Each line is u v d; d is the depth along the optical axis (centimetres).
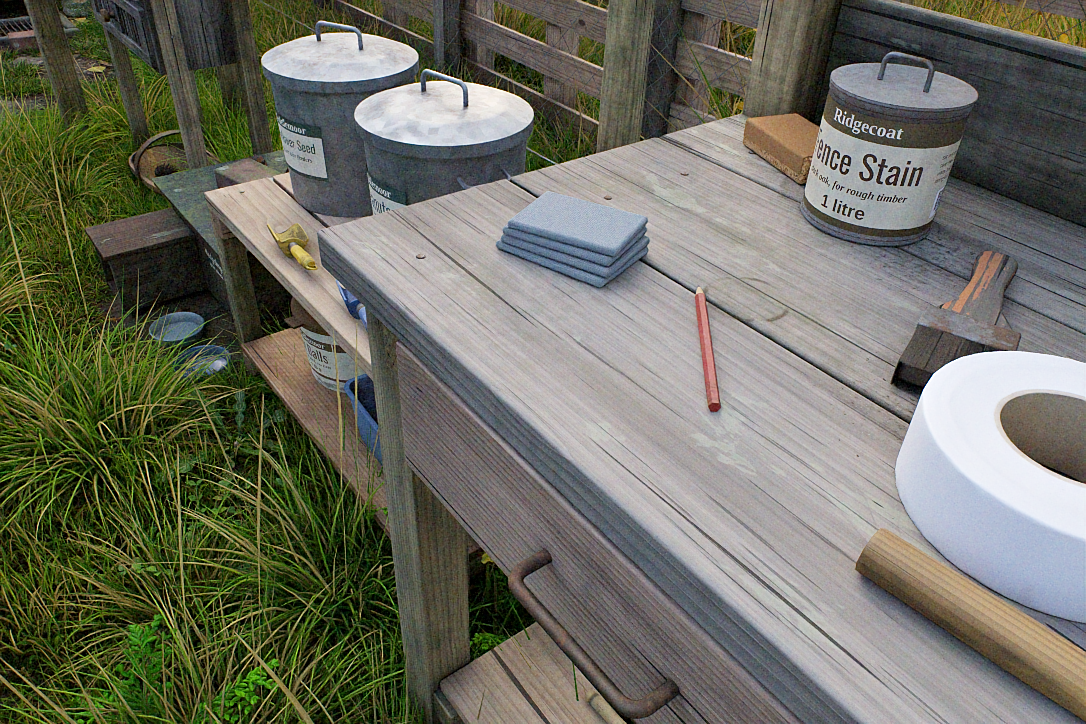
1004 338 56.7
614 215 67.8
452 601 98.7
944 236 73.1
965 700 36.9
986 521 40.5
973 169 81.7
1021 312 63.3
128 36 220.1
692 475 47.8
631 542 46.3
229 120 289.3
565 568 54.1
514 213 73.9
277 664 112.0
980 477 40.6
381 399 82.0
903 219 69.6
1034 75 74.5
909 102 65.1
